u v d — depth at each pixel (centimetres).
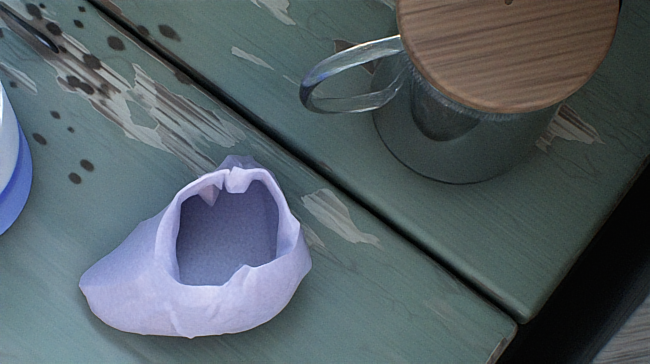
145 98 84.1
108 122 83.8
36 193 83.1
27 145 82.3
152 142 83.6
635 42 84.7
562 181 83.2
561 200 83.0
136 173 83.3
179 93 84.1
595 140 83.6
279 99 84.0
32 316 81.8
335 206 83.0
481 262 82.4
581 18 69.7
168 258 77.5
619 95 84.1
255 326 78.8
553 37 69.5
